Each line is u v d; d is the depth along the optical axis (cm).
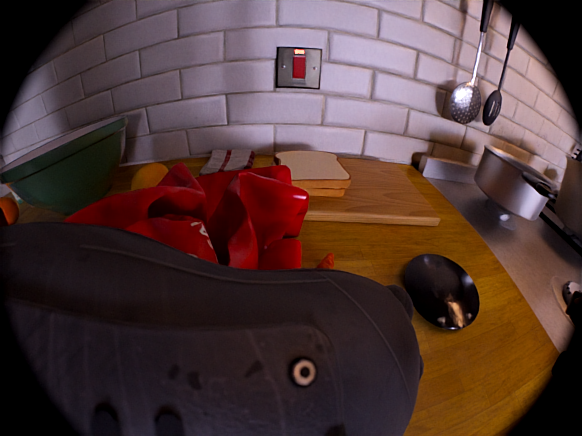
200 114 38.4
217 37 28.6
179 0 22.1
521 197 23.1
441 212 30.0
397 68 32.6
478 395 9.1
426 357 12.9
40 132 31.8
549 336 11.4
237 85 35.4
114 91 31.5
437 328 14.9
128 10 20.8
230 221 14.1
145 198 13.0
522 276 19.3
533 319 12.9
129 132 38.5
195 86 34.5
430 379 11.3
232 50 30.7
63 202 21.7
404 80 34.1
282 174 25.3
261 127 41.3
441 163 41.0
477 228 28.6
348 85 35.8
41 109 28.0
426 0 21.7
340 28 28.3
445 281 17.5
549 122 32.4
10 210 20.5
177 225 8.6
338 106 38.7
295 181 26.9
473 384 10.0
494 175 27.4
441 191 38.5
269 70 33.9
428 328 15.0
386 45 29.7
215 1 23.8
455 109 32.7
